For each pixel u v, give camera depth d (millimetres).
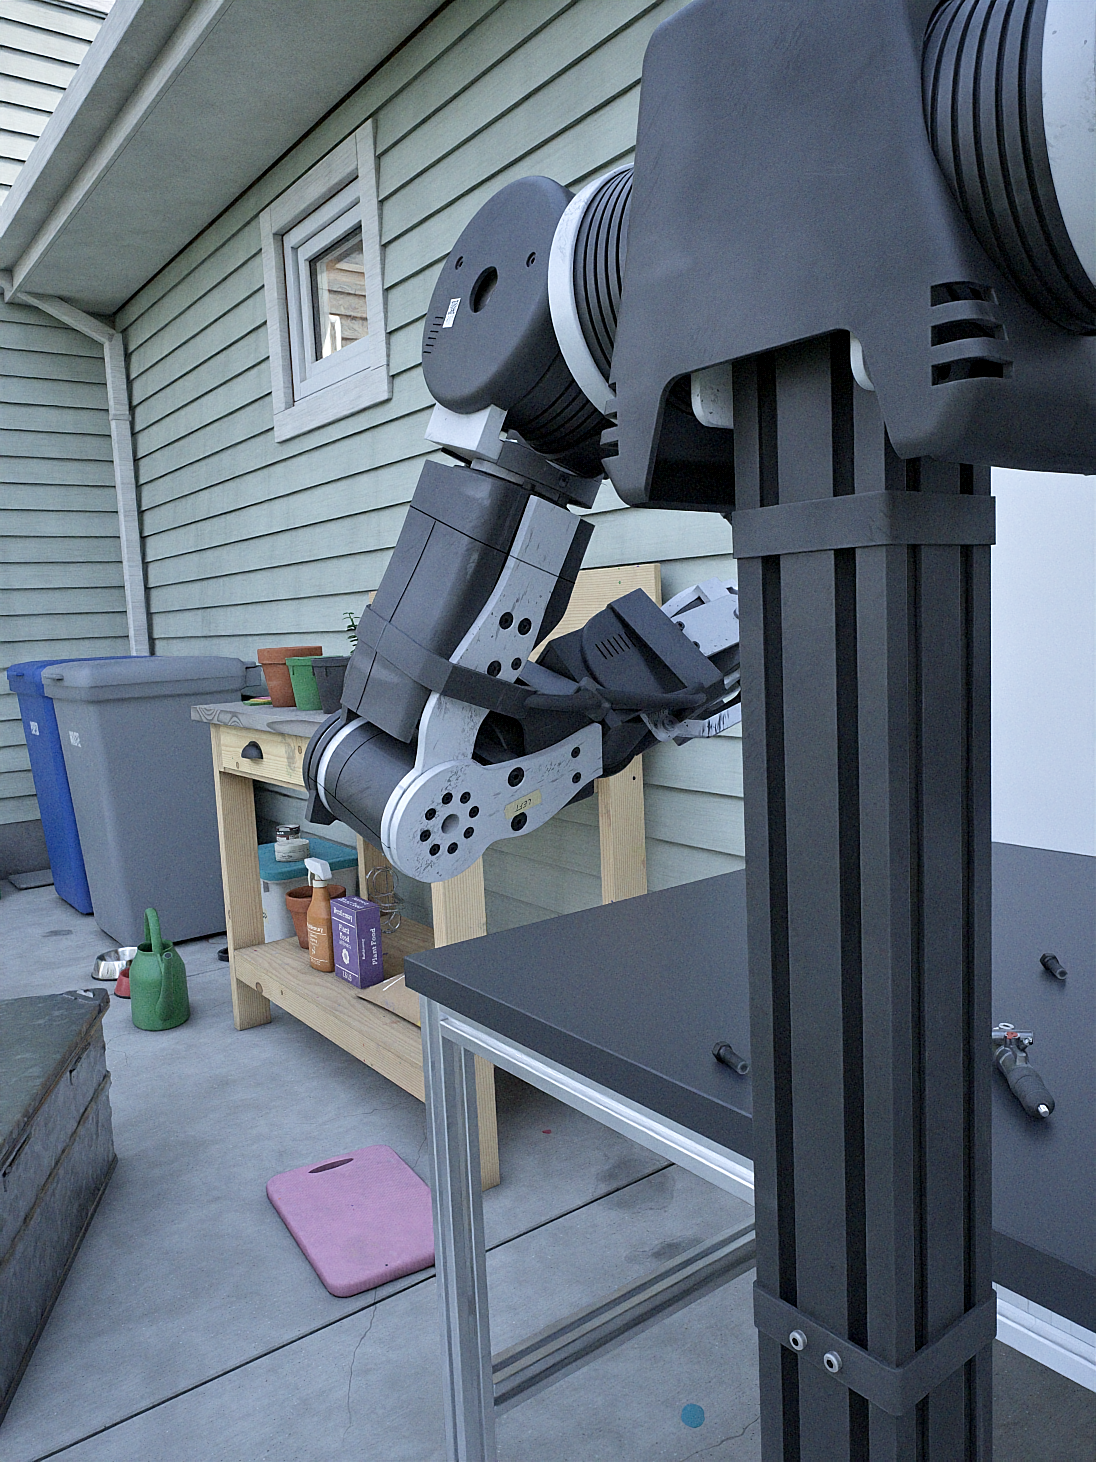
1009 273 285
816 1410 383
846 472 342
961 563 361
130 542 4779
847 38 289
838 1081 360
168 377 4342
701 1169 791
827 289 302
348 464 3163
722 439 424
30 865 4782
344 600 3290
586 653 536
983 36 271
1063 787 1420
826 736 349
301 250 3367
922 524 332
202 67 2759
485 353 434
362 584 3166
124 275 4321
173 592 4585
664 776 2187
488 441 444
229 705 2710
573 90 2205
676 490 402
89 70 2984
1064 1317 560
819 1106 368
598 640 543
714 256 334
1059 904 1191
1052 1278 563
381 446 2998
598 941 1135
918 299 281
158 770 3483
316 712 2358
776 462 365
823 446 339
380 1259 1722
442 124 2600
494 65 2413
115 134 3185
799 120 304
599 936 1152
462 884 1896
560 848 2506
